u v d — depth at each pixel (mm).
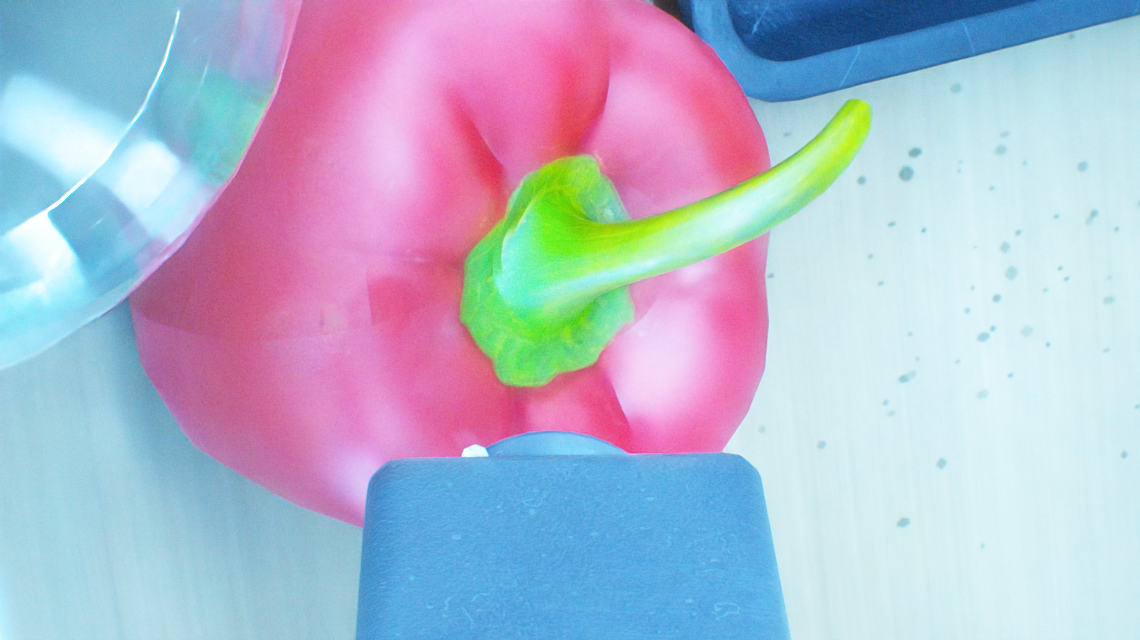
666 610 203
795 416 442
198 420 355
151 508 402
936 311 448
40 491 395
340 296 333
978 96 443
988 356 454
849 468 448
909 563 456
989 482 459
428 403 337
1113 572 473
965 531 459
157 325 357
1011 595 465
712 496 218
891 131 438
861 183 436
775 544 445
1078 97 450
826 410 444
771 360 438
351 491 341
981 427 456
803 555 448
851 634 455
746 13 416
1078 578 470
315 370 334
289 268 335
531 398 351
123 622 404
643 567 208
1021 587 466
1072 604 471
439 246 337
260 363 338
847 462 447
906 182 441
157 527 403
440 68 336
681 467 222
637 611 203
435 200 334
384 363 334
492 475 221
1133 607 476
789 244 435
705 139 358
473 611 203
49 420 394
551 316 350
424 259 336
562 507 216
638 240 341
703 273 362
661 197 358
